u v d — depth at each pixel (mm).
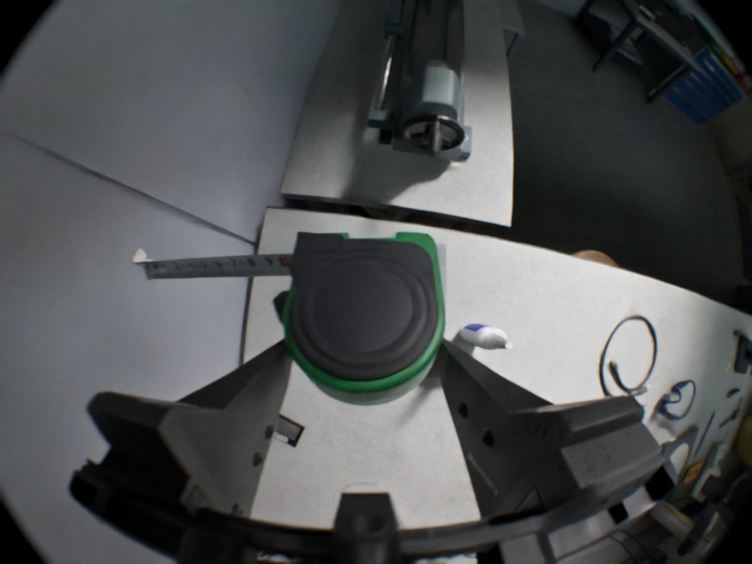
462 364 98
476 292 386
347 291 110
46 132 73
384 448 381
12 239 67
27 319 84
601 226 1245
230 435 69
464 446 93
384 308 106
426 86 323
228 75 246
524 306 383
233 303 386
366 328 102
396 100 483
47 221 95
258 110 338
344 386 94
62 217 107
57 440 95
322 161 482
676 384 354
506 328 383
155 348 227
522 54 1297
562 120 1273
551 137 1271
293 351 101
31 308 88
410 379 97
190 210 257
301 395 388
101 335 156
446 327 385
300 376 389
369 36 492
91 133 112
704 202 1215
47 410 92
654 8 489
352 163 480
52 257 104
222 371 369
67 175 103
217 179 293
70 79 72
